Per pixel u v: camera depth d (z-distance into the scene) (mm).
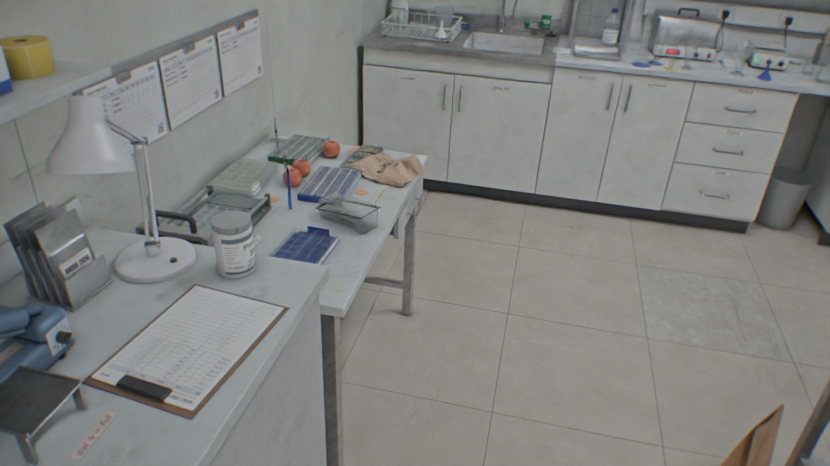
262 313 1244
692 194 3379
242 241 1314
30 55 1085
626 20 3571
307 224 1870
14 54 1072
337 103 3239
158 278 1326
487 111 3408
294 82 2655
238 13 2110
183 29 1813
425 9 3841
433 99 3444
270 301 1287
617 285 2987
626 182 3429
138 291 1298
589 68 3166
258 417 1194
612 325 2715
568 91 3257
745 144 3187
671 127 3230
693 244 3361
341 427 1803
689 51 3288
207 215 1866
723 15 3404
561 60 3186
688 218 3522
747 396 2369
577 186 3504
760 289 3010
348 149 2382
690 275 3092
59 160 974
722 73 3109
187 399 1038
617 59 3214
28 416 916
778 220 3513
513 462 2058
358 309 2731
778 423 1875
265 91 2397
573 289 2940
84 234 1259
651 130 3260
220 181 2096
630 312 2804
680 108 3173
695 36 3291
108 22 1501
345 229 1854
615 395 2347
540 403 2293
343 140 3427
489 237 3329
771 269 3174
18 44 1080
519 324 2690
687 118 3190
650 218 3573
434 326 2651
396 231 2038
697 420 2254
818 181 3535
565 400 2312
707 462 2088
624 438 2167
